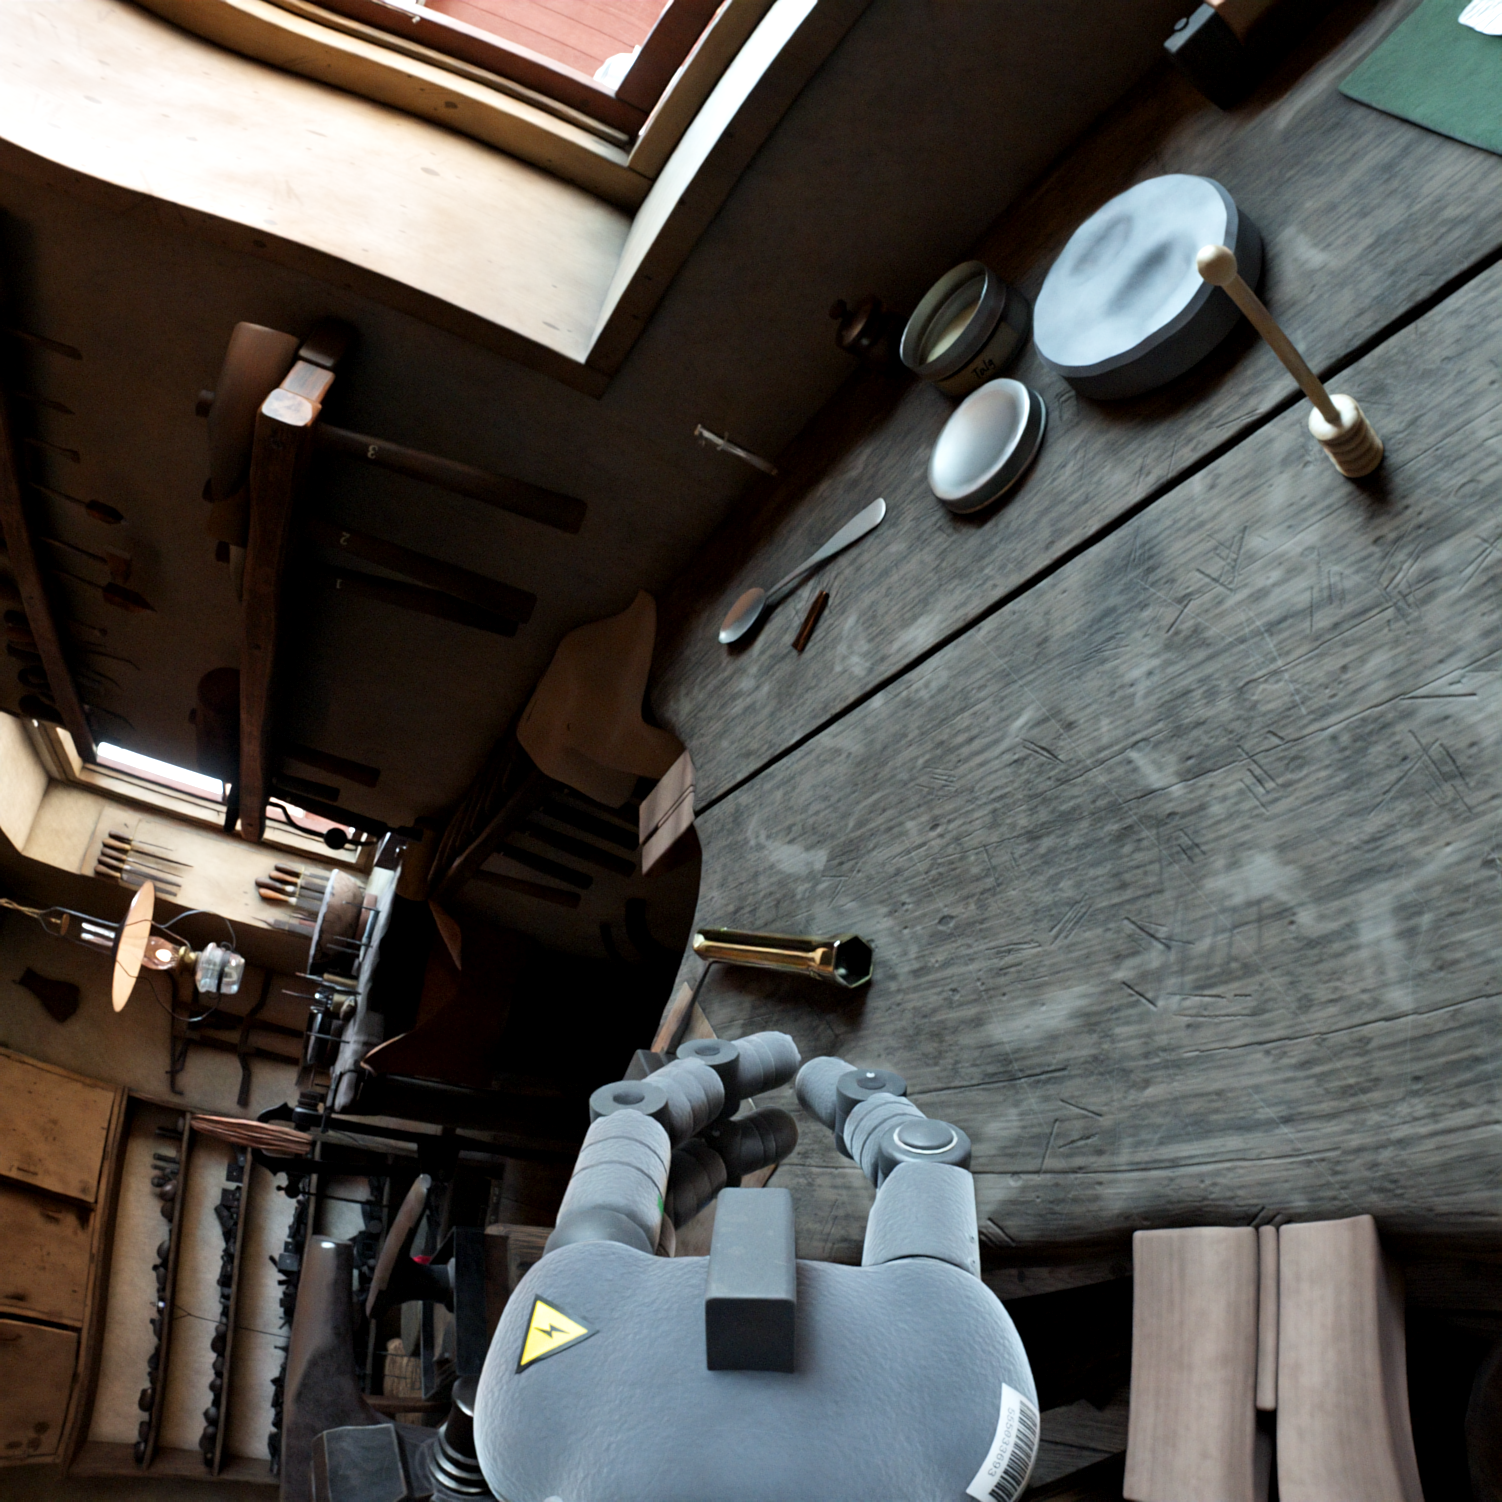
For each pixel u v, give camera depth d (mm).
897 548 485
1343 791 211
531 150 704
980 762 365
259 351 535
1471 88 191
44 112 416
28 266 490
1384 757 201
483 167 675
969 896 346
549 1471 103
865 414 579
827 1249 347
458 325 591
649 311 579
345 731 1240
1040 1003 293
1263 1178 194
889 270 544
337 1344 753
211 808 2497
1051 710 334
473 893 1934
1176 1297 203
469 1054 1804
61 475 729
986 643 385
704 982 533
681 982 562
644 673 850
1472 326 185
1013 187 470
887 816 414
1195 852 253
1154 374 311
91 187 431
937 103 423
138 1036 2785
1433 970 170
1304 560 241
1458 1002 160
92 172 424
